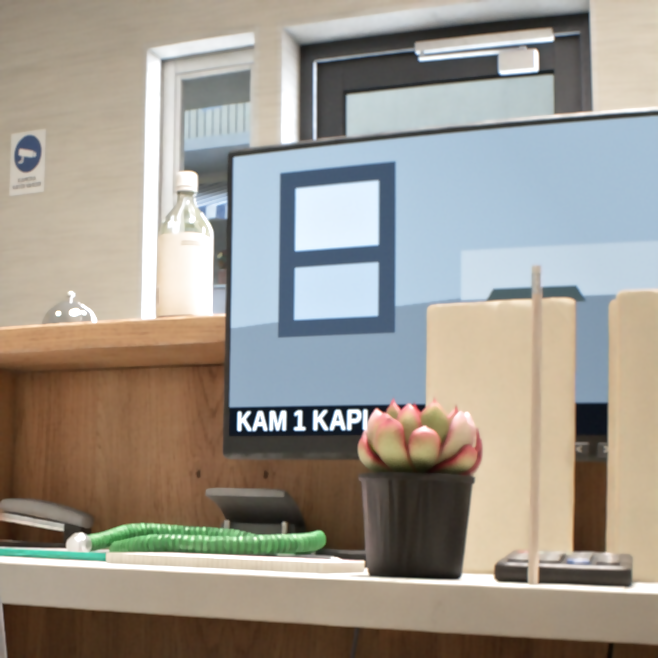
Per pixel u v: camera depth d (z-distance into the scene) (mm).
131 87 4180
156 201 4232
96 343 1554
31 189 4372
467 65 3802
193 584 935
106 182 4225
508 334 1073
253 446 1328
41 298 4349
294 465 1609
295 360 1303
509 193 1183
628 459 991
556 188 1159
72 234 4289
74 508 1670
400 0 3714
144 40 4157
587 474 1425
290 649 1609
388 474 896
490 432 1082
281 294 1312
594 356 1140
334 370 1280
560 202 1157
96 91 4248
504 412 1075
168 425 1699
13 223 4410
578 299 1148
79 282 4273
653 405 981
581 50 3595
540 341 827
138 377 1722
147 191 4171
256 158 1328
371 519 916
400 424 890
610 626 785
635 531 988
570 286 1152
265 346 1321
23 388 1815
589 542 1423
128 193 4182
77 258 4278
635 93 3365
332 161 1282
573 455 1038
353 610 873
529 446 1061
